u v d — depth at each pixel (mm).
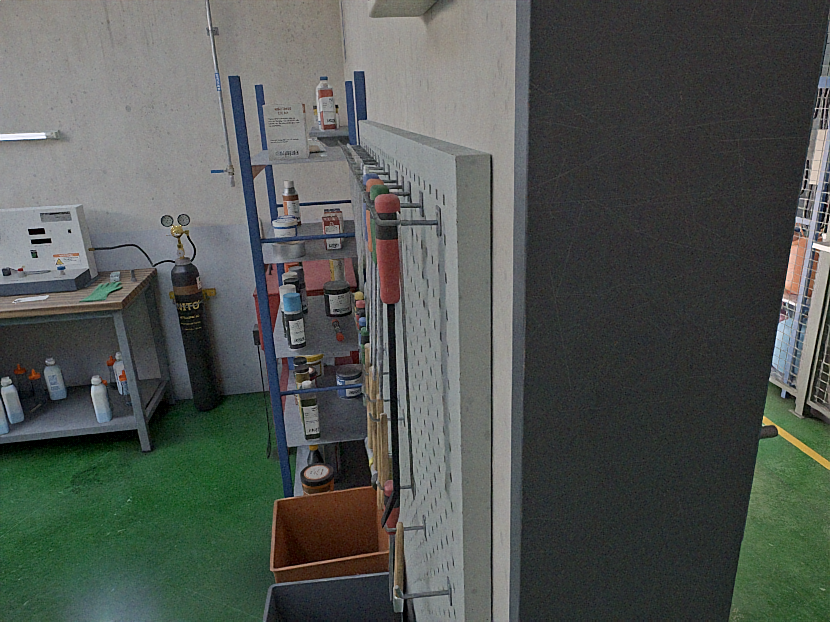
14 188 3256
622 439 487
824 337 3109
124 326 2977
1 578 2369
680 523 524
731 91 408
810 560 2282
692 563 541
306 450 2896
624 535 519
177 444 3268
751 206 438
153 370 3691
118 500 2815
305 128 2045
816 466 2841
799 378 3357
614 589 537
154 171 3332
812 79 414
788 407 3373
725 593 559
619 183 417
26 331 3505
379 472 1262
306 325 2400
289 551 2175
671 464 502
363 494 2168
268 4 3155
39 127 3181
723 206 435
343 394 2552
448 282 572
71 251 3219
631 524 516
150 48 3140
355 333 2293
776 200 439
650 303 451
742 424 500
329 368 2870
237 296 3622
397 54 1036
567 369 458
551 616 536
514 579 533
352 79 2524
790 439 3066
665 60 395
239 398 3759
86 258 3241
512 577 540
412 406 990
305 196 3494
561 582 525
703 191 429
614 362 463
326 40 3250
